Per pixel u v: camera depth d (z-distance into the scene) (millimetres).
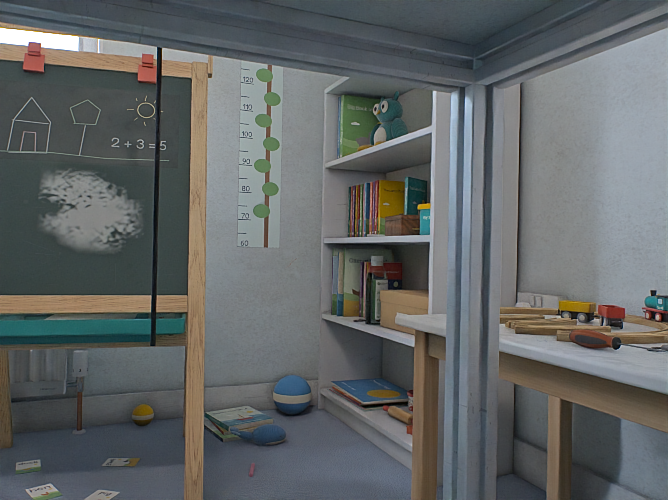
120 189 1348
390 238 1630
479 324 681
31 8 488
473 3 565
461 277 690
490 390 688
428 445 1140
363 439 1776
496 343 691
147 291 1306
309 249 2165
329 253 2114
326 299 2110
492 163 688
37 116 1339
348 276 2012
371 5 575
